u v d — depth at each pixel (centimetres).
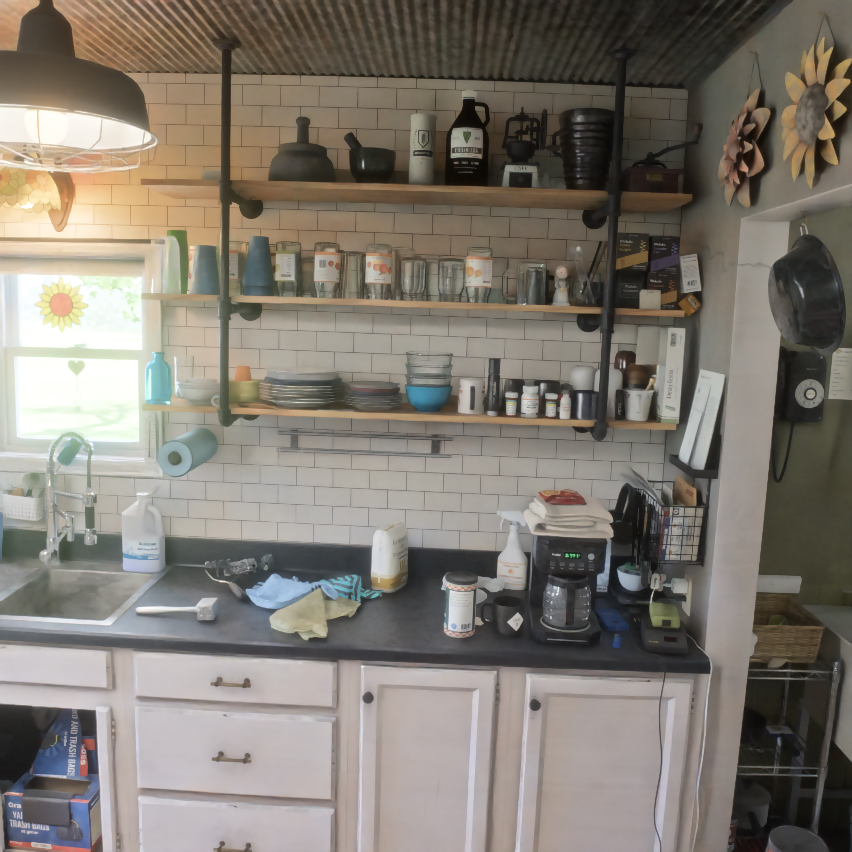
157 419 275.3
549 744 223.1
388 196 247.7
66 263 271.8
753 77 200.9
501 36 218.5
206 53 240.6
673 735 220.7
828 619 269.1
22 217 269.0
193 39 227.8
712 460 222.5
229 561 280.5
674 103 257.6
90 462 263.1
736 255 210.6
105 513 282.2
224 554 280.3
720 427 218.8
